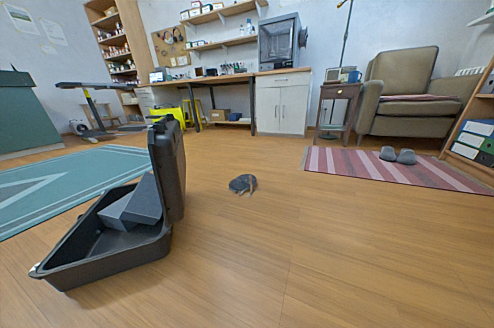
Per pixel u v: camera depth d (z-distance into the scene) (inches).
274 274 18.45
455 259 19.21
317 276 18.06
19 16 81.54
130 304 16.30
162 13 97.00
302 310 15.29
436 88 53.95
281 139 73.61
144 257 19.30
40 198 35.13
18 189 39.32
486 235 22.11
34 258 21.64
